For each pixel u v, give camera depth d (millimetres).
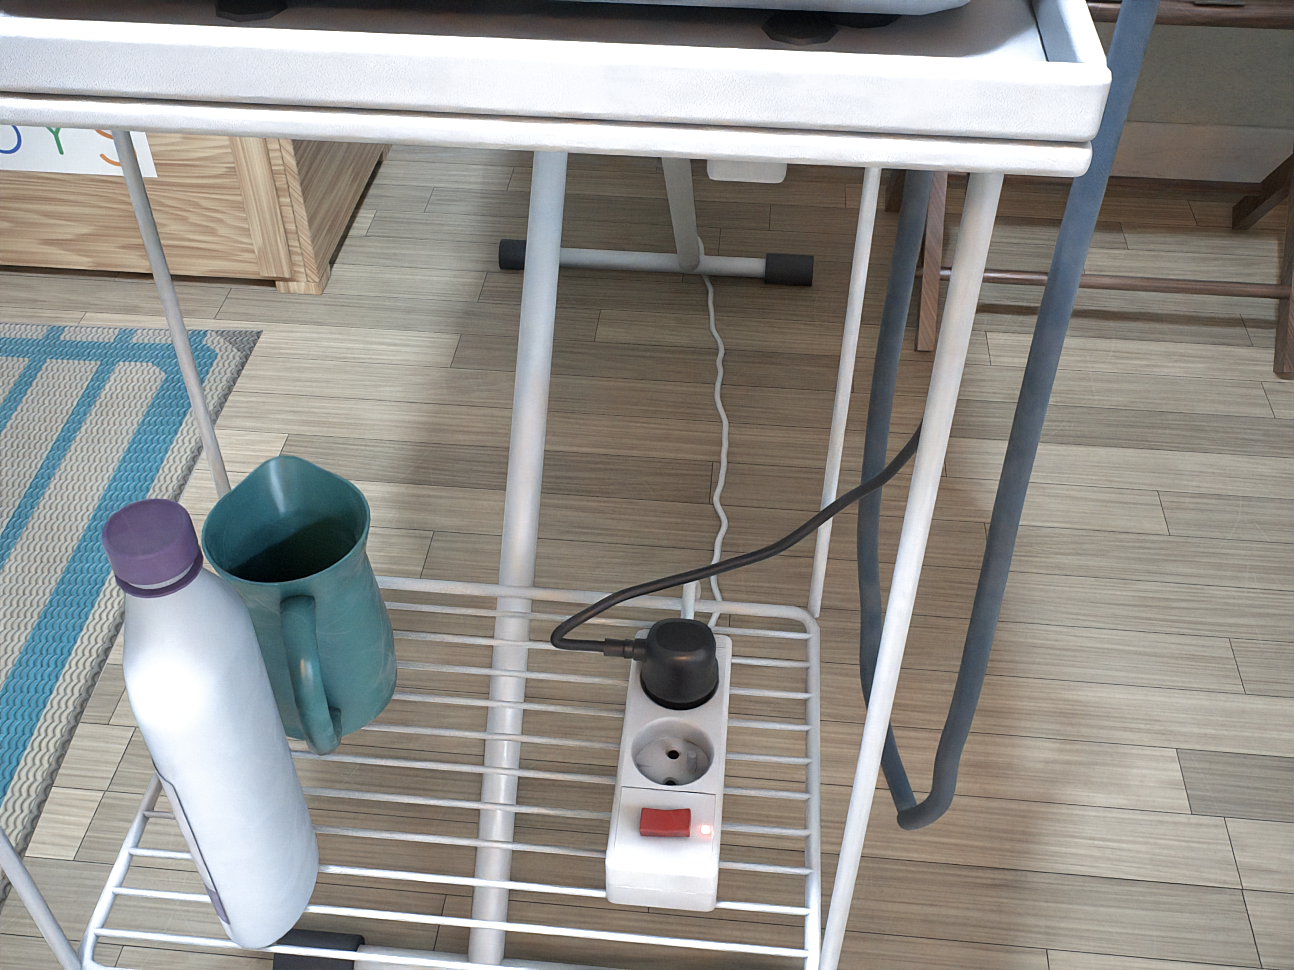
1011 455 560
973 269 319
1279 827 1151
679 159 1258
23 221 1706
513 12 314
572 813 695
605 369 1624
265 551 717
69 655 1287
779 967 1058
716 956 1064
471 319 1701
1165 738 1220
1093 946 1070
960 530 1419
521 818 1158
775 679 1271
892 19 308
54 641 1300
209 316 1706
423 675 1275
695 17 312
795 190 1934
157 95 279
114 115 283
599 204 1906
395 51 267
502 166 1986
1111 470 1489
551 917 1089
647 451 1513
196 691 517
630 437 1531
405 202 1911
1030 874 1118
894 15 307
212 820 561
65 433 1530
